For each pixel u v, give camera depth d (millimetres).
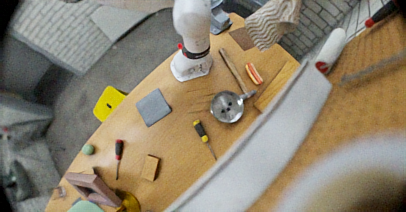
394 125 60
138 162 551
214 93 619
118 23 1426
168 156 560
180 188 531
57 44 961
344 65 234
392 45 87
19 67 868
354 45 228
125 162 549
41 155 1146
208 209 192
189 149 567
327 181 62
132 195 509
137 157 556
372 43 149
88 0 926
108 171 537
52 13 672
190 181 538
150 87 625
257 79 598
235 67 648
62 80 1606
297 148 212
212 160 558
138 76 1591
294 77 226
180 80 622
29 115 1018
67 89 1568
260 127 220
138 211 490
